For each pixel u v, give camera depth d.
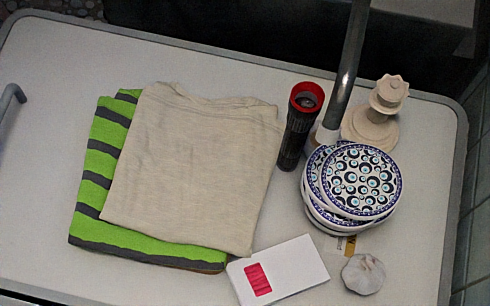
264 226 0.516
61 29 0.589
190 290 0.494
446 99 0.567
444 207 0.527
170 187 0.495
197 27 0.646
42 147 0.540
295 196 0.528
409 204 0.528
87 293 0.491
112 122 0.517
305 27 0.601
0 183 0.526
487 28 0.581
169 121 0.524
